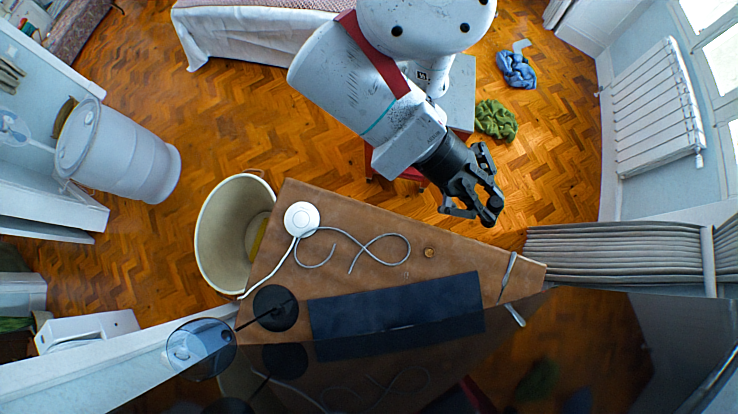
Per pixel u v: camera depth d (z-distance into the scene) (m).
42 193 0.888
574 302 0.429
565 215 1.508
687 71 0.732
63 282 1.404
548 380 0.221
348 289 0.671
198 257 1.015
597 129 1.623
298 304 0.664
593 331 0.284
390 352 0.432
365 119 0.294
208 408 0.257
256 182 1.107
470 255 0.684
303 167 1.559
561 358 0.254
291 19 1.165
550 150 1.584
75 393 0.224
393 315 0.648
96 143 0.853
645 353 0.173
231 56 1.630
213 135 1.603
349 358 0.431
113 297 1.405
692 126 0.684
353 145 1.582
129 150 1.074
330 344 0.524
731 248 0.268
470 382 0.274
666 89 0.856
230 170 1.559
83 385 0.254
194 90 1.672
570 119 1.631
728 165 0.505
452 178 0.366
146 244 1.477
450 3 0.138
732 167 0.481
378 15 0.145
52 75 1.056
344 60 0.256
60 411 0.169
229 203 1.182
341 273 0.678
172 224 1.501
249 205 1.294
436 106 0.314
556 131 1.610
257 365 0.425
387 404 0.262
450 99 0.766
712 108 0.587
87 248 1.464
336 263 0.682
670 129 0.843
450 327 0.505
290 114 1.621
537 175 1.553
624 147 1.244
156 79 1.708
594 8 1.310
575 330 0.313
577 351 0.254
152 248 1.473
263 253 0.686
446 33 0.149
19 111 0.858
